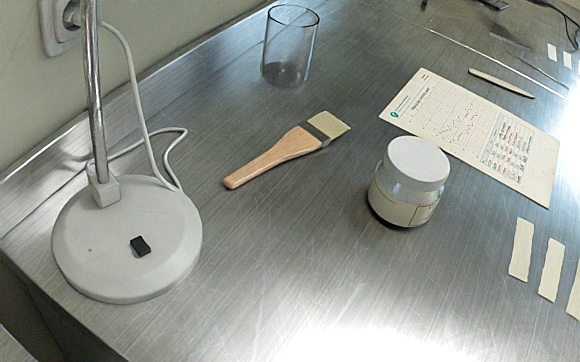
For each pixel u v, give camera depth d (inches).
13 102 17.08
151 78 23.81
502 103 32.68
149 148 19.79
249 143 25.20
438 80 33.02
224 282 19.20
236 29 29.01
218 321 17.93
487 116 30.93
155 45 24.13
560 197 26.35
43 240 18.96
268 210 22.22
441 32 39.36
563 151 29.95
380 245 21.76
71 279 17.44
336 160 25.30
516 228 23.82
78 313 16.99
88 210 19.42
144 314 17.56
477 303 20.17
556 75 38.65
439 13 42.58
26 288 22.79
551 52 42.37
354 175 24.71
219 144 24.81
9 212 18.39
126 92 22.51
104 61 21.17
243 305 18.60
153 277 17.95
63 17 16.97
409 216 21.94
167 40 24.85
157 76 24.20
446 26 40.59
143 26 22.45
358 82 30.99
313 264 20.49
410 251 21.76
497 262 22.02
